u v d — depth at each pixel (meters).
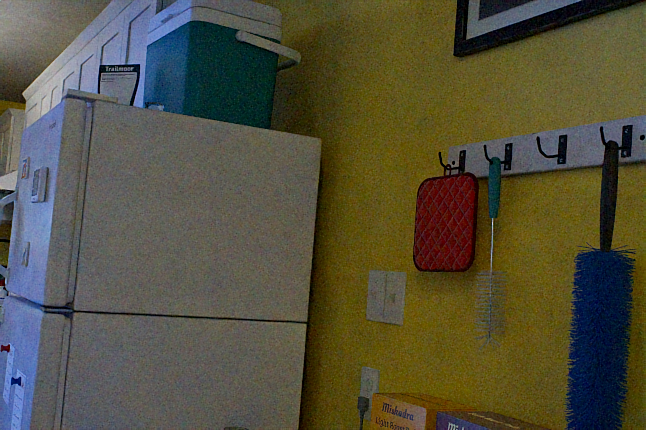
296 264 2.006
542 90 1.442
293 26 2.399
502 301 1.444
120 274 1.798
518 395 1.414
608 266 1.188
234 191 1.933
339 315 1.984
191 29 2.002
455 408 1.429
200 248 1.889
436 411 1.407
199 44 1.995
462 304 1.575
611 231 1.207
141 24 2.711
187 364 1.867
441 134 1.694
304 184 2.022
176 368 1.854
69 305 1.792
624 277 1.200
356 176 1.983
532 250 1.422
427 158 1.729
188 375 1.867
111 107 1.798
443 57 1.717
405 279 1.749
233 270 1.926
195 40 1.996
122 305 1.799
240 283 1.934
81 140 1.767
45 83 4.321
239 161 1.941
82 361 1.755
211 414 1.891
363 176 1.954
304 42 2.321
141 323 1.818
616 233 1.263
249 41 2.048
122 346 1.796
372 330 1.847
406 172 1.794
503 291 1.476
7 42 4.515
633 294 1.223
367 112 1.969
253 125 2.068
